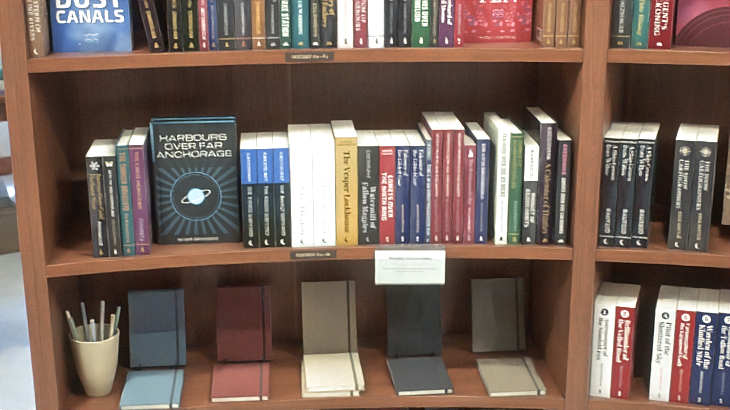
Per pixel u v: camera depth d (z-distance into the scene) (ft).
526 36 7.208
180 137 7.232
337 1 6.960
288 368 8.112
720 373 7.479
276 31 6.967
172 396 7.618
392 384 7.864
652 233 7.608
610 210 7.284
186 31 6.904
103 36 6.915
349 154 7.238
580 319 7.454
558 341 7.779
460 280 8.550
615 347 7.555
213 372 7.968
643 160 7.169
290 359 8.254
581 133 7.096
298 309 8.509
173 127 7.209
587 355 7.522
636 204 7.261
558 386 7.816
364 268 8.458
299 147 7.193
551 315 7.955
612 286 7.802
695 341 7.446
